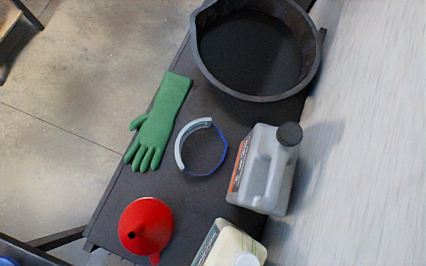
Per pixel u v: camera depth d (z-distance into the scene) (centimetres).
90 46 183.6
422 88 31.7
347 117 48.5
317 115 65.4
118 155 162.9
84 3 193.7
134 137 74.9
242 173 54.0
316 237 41.9
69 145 162.7
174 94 77.9
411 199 26.7
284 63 81.3
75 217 151.0
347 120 48.0
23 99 169.3
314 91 76.5
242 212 70.5
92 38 185.6
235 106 79.2
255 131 55.6
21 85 172.0
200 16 77.6
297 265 44.3
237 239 47.5
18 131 163.1
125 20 191.7
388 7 50.3
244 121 78.0
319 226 42.4
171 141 74.8
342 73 60.1
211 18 81.9
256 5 84.7
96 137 165.3
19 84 172.1
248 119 78.3
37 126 164.8
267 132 52.1
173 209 69.5
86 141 164.1
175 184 71.4
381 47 46.4
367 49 51.9
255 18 85.5
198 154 74.3
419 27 37.5
